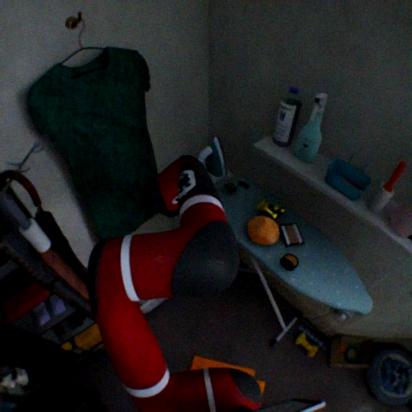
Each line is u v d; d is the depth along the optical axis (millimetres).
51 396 1120
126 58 725
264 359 1372
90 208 1013
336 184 715
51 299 837
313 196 1022
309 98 783
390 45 448
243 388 440
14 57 514
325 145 839
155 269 298
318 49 641
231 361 1375
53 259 716
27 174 792
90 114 771
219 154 1182
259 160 1189
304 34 643
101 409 1034
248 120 1097
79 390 1151
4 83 541
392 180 566
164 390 398
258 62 861
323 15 548
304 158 822
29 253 655
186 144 1343
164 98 1045
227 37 894
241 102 1066
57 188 932
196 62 1026
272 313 1592
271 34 736
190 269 296
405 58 434
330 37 582
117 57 699
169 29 824
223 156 1204
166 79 984
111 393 1203
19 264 499
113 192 1089
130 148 982
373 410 999
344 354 1326
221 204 461
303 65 722
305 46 670
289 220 1091
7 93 569
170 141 1245
